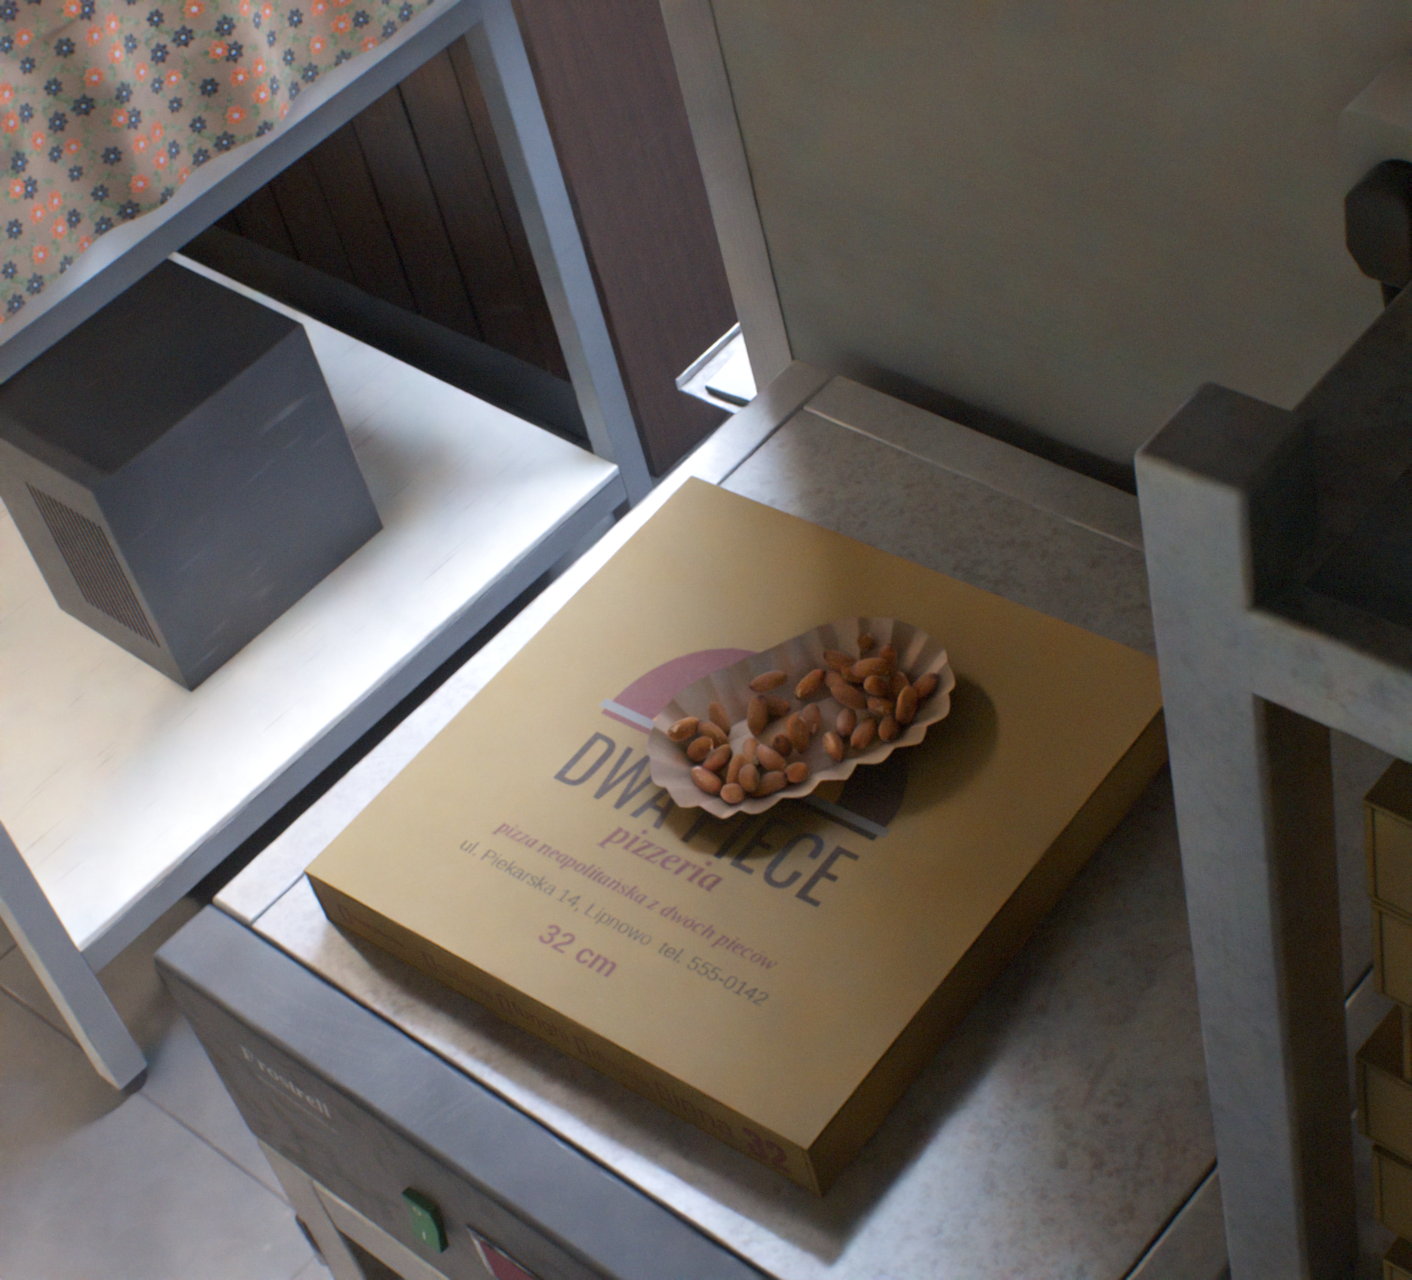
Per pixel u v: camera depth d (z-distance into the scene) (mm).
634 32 3046
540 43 2939
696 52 1575
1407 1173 876
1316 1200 900
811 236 1621
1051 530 1511
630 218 3160
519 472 3092
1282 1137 867
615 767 1395
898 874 1308
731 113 1591
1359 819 1327
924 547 1522
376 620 2968
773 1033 1257
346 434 2969
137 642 2964
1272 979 806
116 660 3010
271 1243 2704
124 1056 2837
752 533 1497
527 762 1411
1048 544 1504
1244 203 1346
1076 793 1321
